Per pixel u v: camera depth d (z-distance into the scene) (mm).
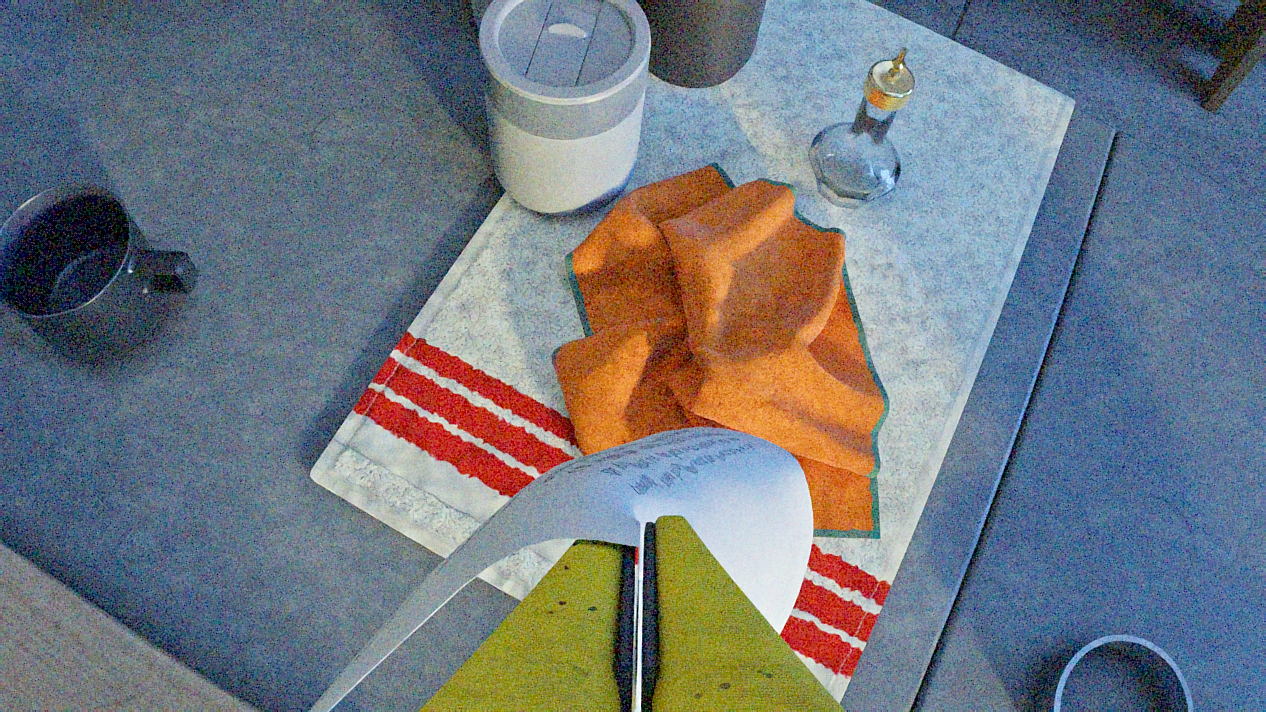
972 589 507
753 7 571
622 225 548
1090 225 616
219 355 537
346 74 626
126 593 477
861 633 490
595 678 81
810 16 667
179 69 622
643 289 562
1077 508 530
